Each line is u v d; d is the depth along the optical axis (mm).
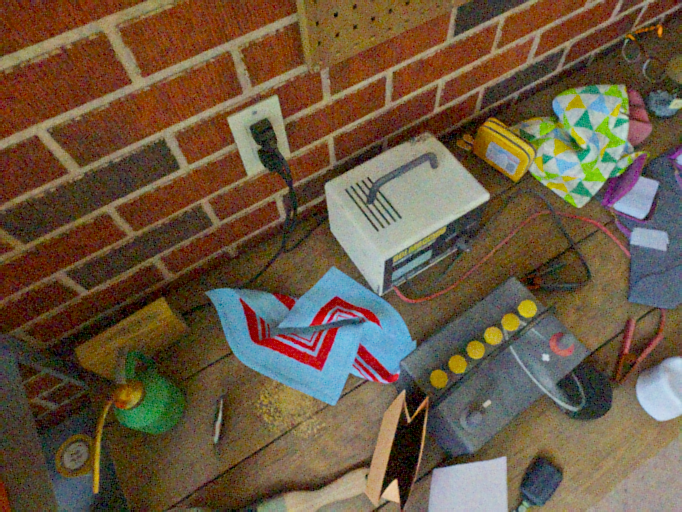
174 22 446
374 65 642
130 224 620
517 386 546
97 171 528
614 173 834
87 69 435
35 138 459
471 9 663
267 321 757
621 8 893
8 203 501
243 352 734
